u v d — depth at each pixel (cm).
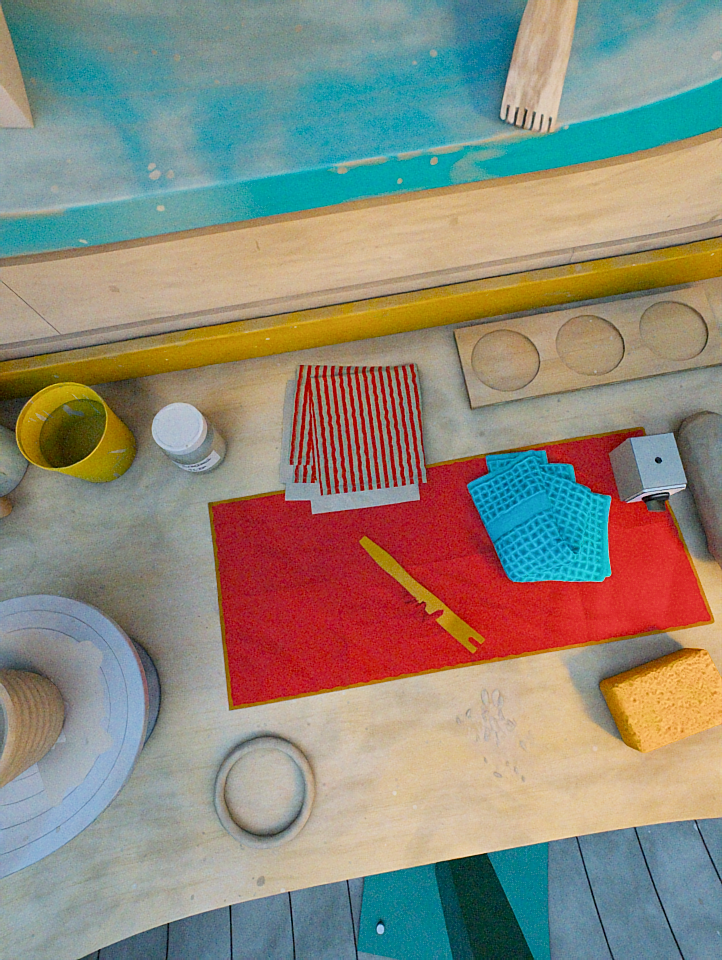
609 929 127.3
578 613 59.3
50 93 22.3
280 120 21.9
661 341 66.7
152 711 56.9
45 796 45.6
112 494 64.1
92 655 48.4
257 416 66.1
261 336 63.6
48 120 22.0
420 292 63.0
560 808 54.7
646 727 52.7
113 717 47.0
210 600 60.7
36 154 21.7
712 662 54.2
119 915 53.5
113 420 58.9
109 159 21.6
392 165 21.8
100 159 21.6
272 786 55.8
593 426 64.8
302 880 53.6
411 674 58.1
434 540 61.7
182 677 58.7
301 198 22.6
